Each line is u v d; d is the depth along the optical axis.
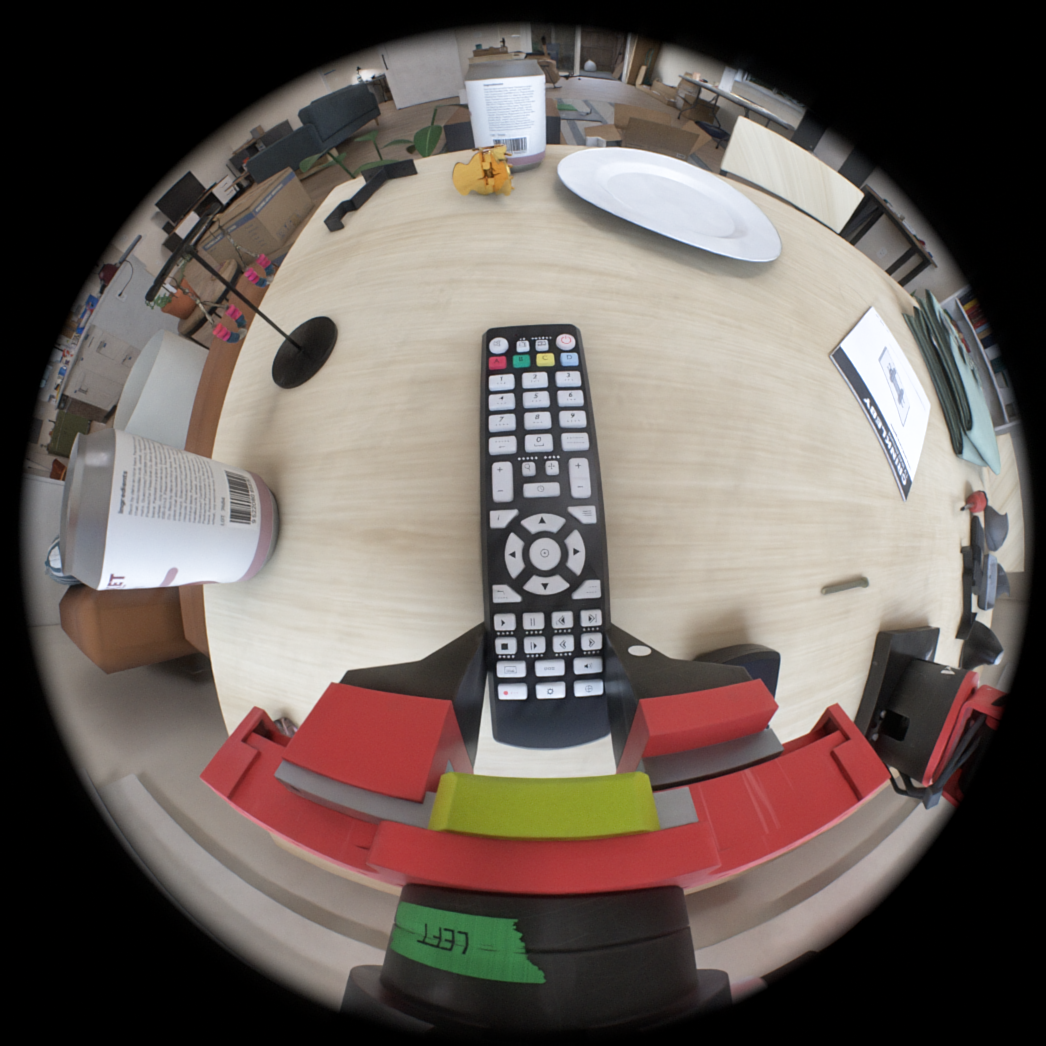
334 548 0.141
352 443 0.144
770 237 0.128
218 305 0.071
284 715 0.136
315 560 0.141
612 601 0.134
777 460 0.135
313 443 0.145
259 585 0.141
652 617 0.133
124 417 0.301
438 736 0.057
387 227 0.157
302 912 0.089
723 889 0.132
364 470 0.142
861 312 0.138
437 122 1.185
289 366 0.146
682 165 0.137
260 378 0.151
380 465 0.142
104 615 0.146
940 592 0.118
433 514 0.139
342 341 0.149
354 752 0.050
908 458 0.126
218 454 0.149
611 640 0.103
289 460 0.145
